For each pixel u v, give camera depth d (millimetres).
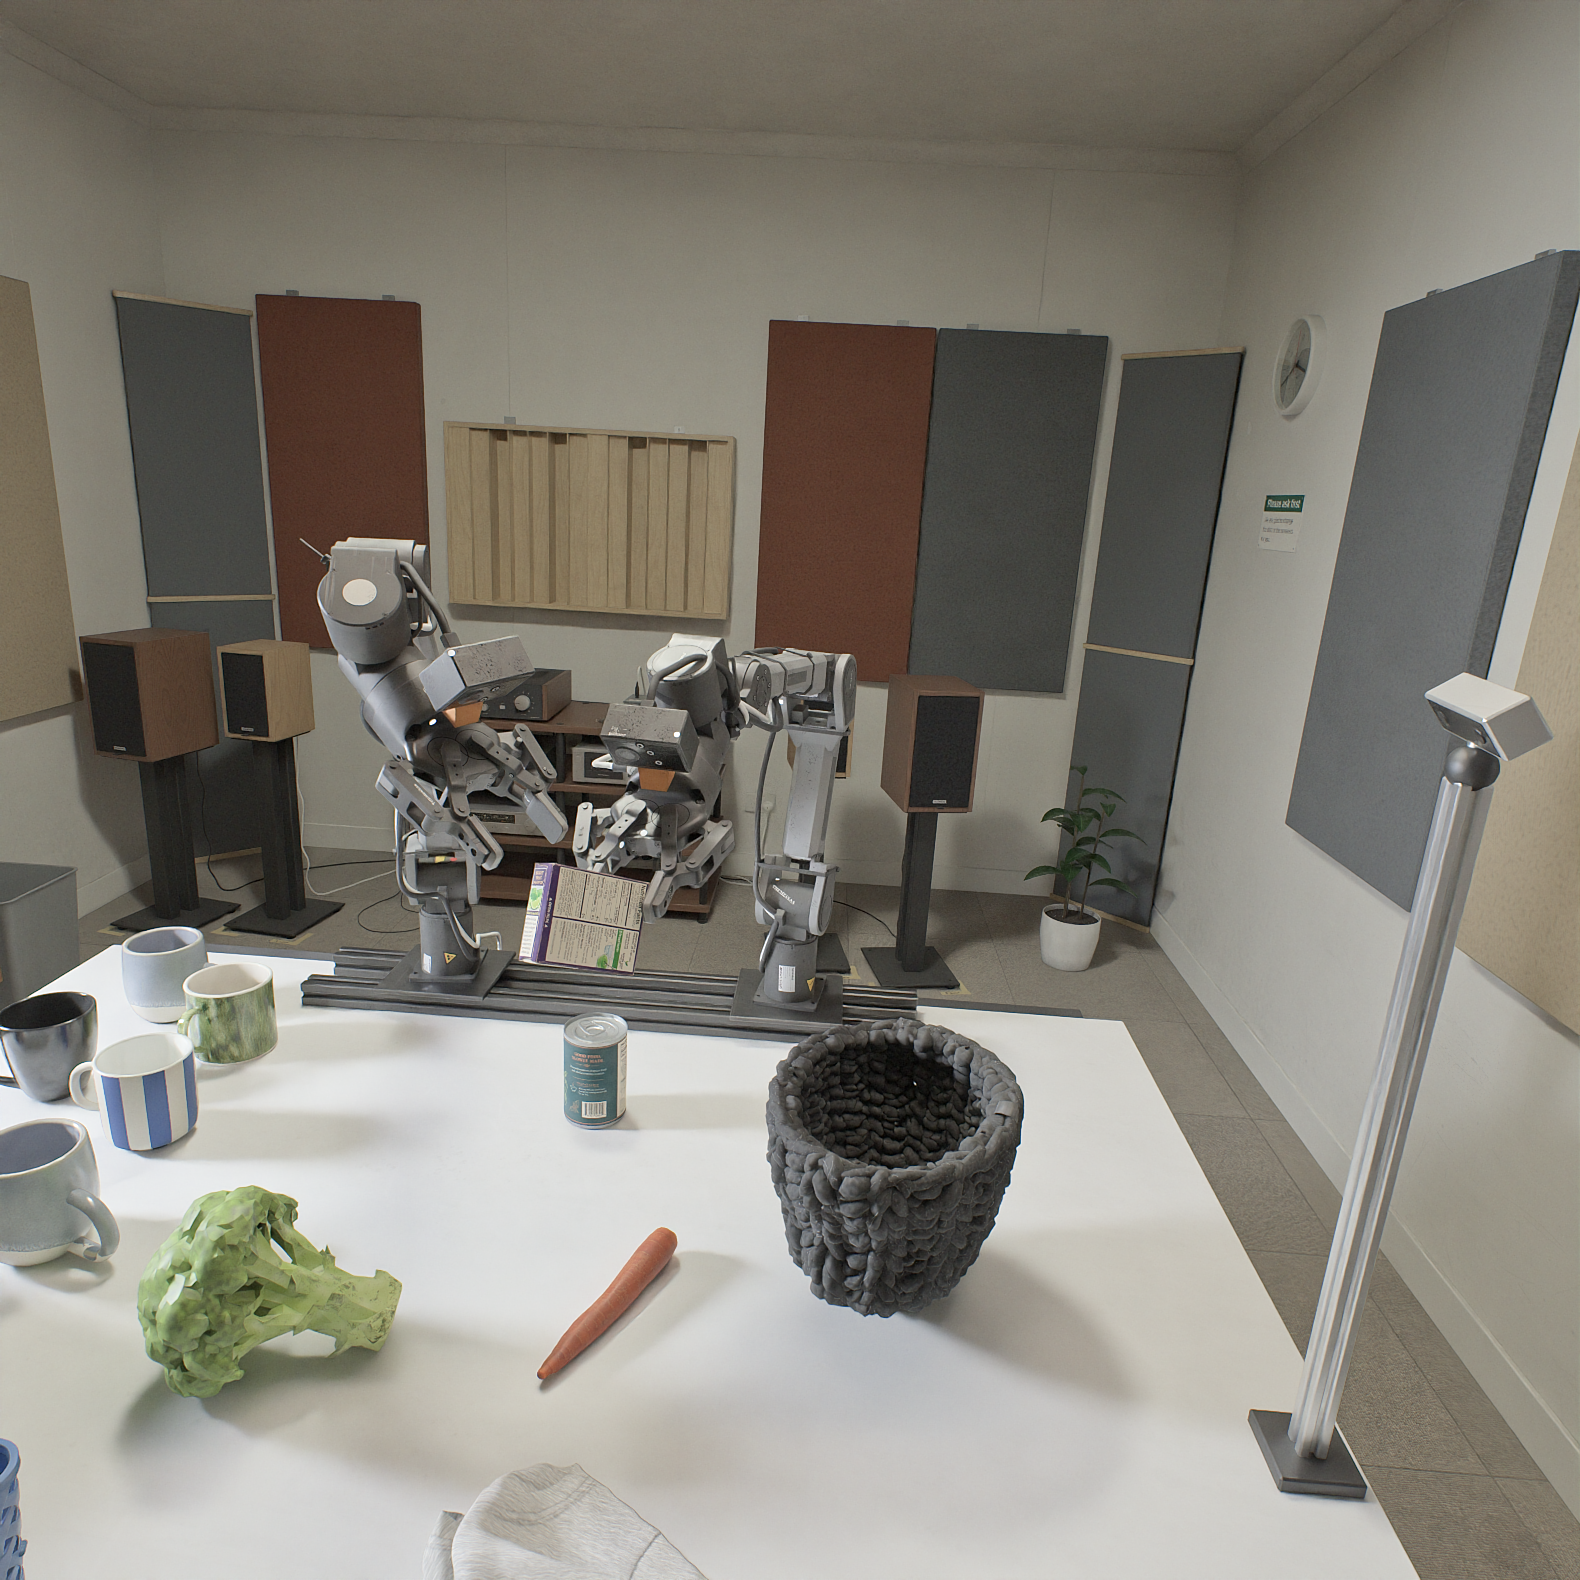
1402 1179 2130
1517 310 1870
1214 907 3212
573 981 1393
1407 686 2143
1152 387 3449
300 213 3542
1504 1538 1561
